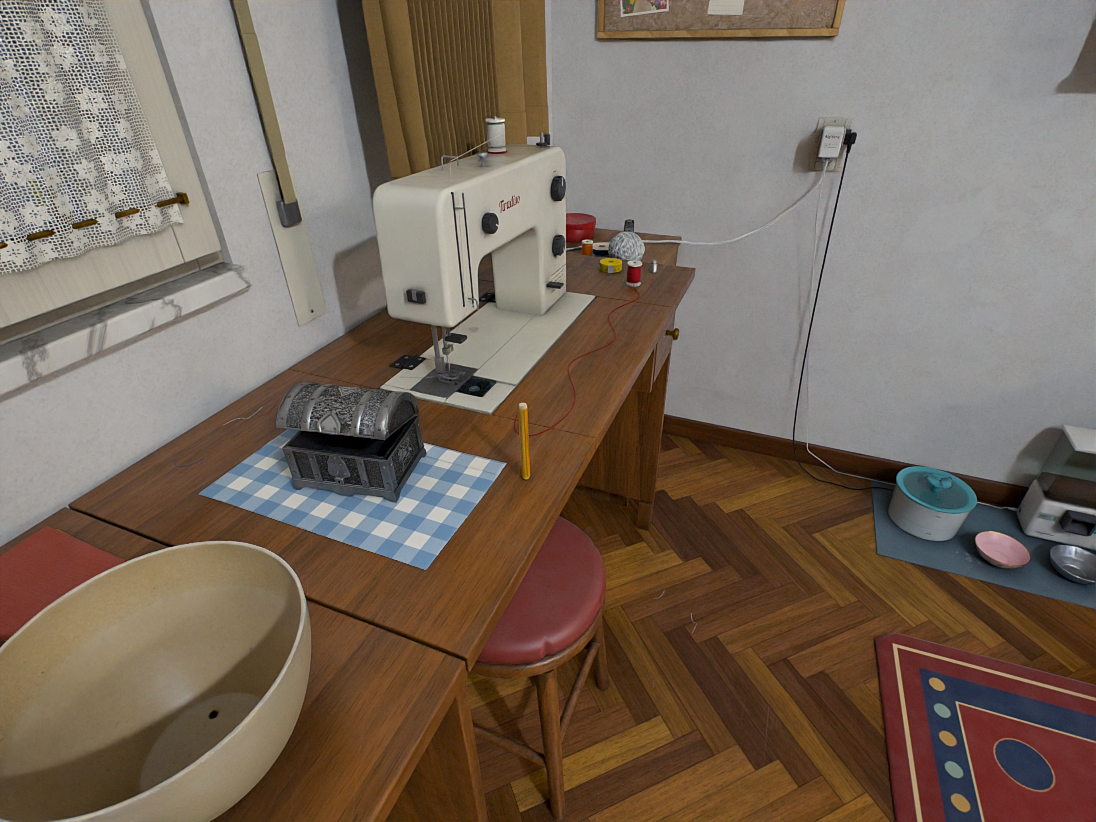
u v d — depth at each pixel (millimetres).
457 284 735
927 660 1286
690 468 1872
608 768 1110
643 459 1522
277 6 771
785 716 1191
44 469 623
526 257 984
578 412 773
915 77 1299
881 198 1442
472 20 912
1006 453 1642
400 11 769
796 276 1612
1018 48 1213
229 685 442
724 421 1935
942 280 1483
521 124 1125
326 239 935
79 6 557
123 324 642
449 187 686
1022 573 1492
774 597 1442
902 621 1379
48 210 549
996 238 1394
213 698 439
